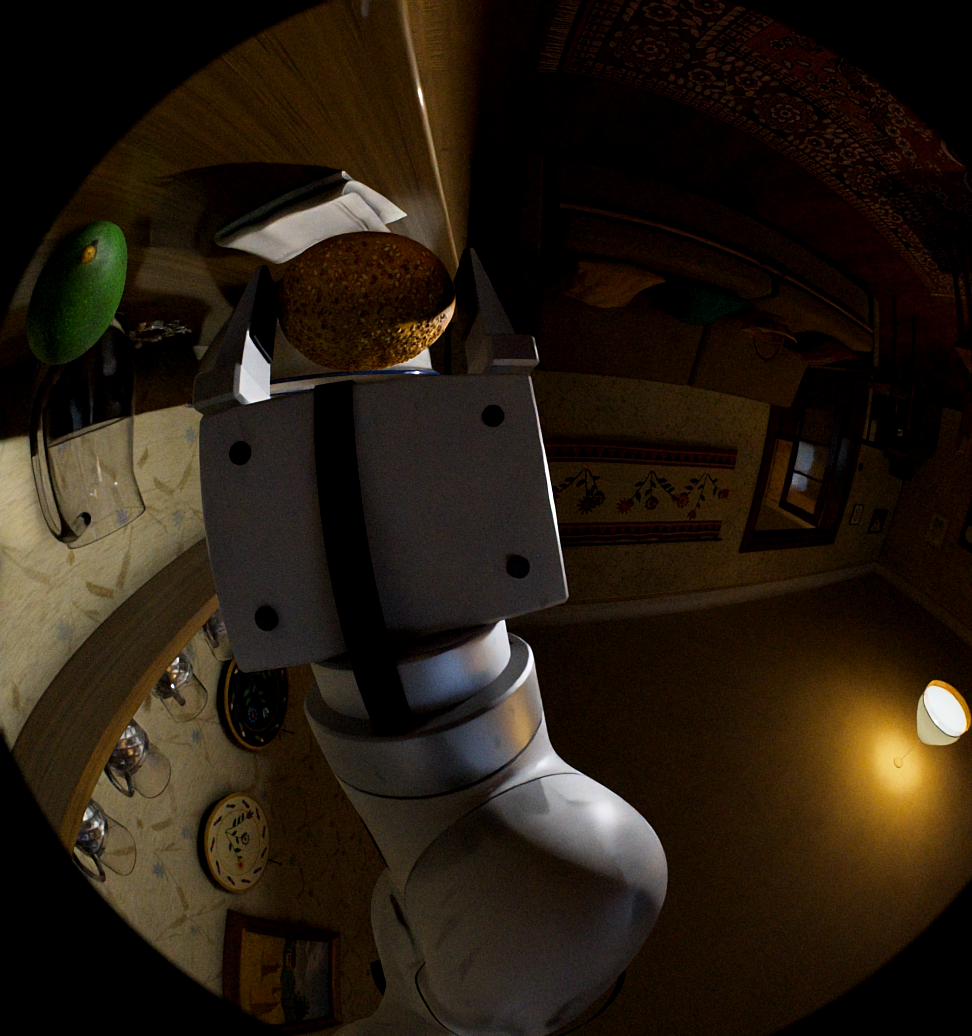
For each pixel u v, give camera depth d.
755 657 2.143
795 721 1.530
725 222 0.818
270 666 0.064
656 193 0.768
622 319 1.384
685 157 0.603
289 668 0.610
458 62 0.079
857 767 1.049
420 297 0.094
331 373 0.224
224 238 0.090
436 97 0.081
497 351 0.093
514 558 0.087
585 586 2.552
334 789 0.659
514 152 0.707
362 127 0.056
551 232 0.949
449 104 0.110
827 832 0.772
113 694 0.105
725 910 0.609
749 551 2.645
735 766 1.345
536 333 1.415
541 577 0.092
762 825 0.970
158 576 0.268
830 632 2.280
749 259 0.858
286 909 0.239
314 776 0.587
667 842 1.018
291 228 0.110
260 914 0.171
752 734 1.521
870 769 0.989
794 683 1.831
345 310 0.083
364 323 0.090
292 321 0.082
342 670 0.067
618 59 0.214
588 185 0.749
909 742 0.991
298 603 0.068
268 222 0.091
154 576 0.266
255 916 0.156
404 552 0.078
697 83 0.233
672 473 2.253
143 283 0.084
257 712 0.446
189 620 0.218
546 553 0.092
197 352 0.315
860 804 0.818
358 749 0.060
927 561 2.340
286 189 0.081
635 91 0.334
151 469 0.263
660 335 1.446
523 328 1.760
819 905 0.406
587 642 2.405
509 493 0.088
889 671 1.655
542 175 0.713
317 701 0.077
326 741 0.064
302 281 0.071
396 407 0.077
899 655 1.775
